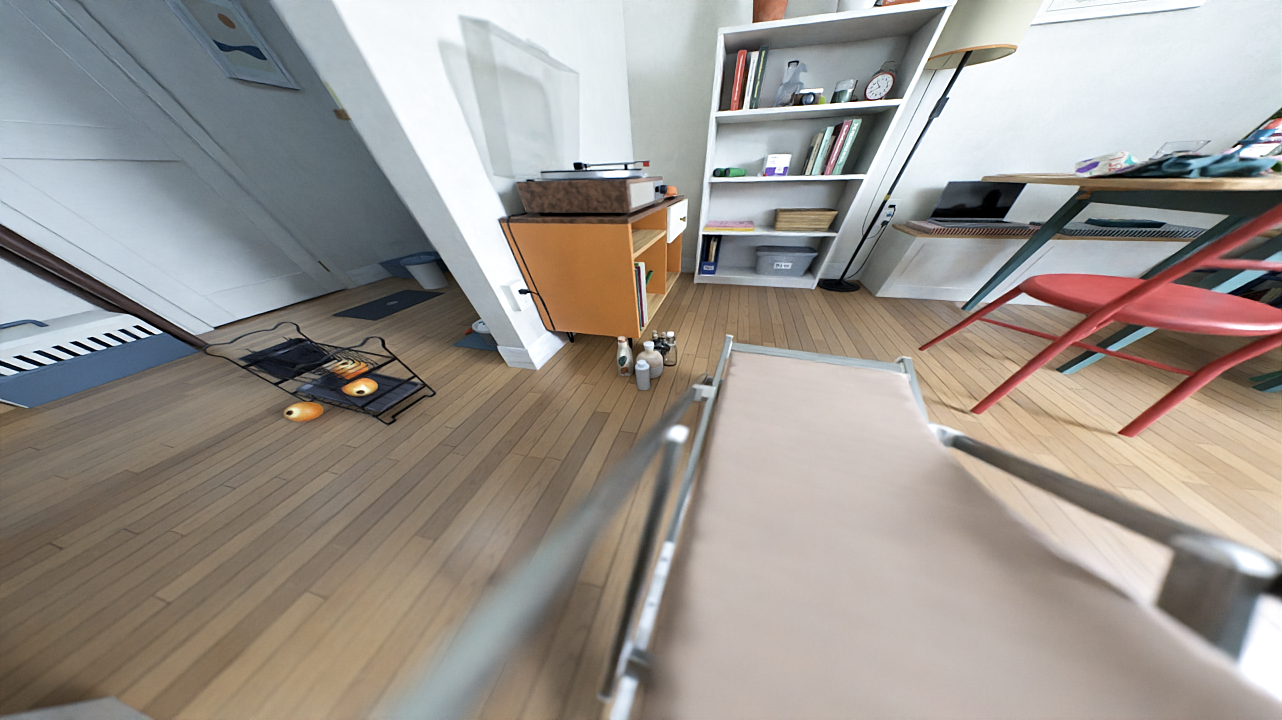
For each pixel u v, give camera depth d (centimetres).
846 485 40.3
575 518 18.3
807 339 131.5
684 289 191.1
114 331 114.9
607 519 21.2
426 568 57.8
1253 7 98.2
